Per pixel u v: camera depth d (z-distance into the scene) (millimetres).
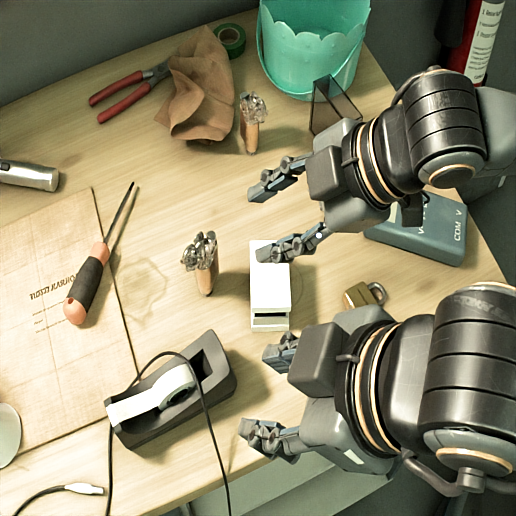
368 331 341
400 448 319
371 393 312
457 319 264
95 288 754
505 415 236
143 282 784
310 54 862
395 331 329
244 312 764
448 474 1550
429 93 442
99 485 654
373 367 315
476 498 1261
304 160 574
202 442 682
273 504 1408
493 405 238
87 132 912
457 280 786
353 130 511
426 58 1367
